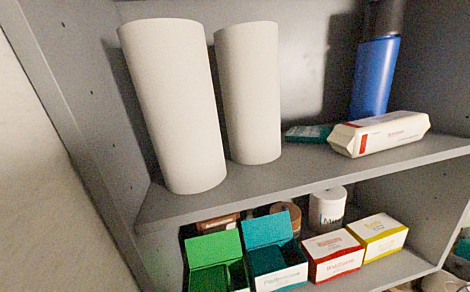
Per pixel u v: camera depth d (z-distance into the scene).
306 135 0.424
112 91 0.261
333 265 0.438
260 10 0.402
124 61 0.333
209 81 0.263
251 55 0.282
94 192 0.200
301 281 0.449
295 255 0.499
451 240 0.423
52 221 0.154
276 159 0.367
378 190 0.579
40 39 0.149
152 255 0.285
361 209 0.661
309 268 0.464
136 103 0.352
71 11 0.200
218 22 0.393
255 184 0.295
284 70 0.462
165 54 0.214
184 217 0.252
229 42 0.281
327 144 0.405
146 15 0.363
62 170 0.175
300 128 0.476
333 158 0.344
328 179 0.285
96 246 0.201
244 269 0.470
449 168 0.396
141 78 0.228
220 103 0.457
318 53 0.465
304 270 0.434
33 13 0.148
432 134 0.388
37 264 0.135
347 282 0.451
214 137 0.284
